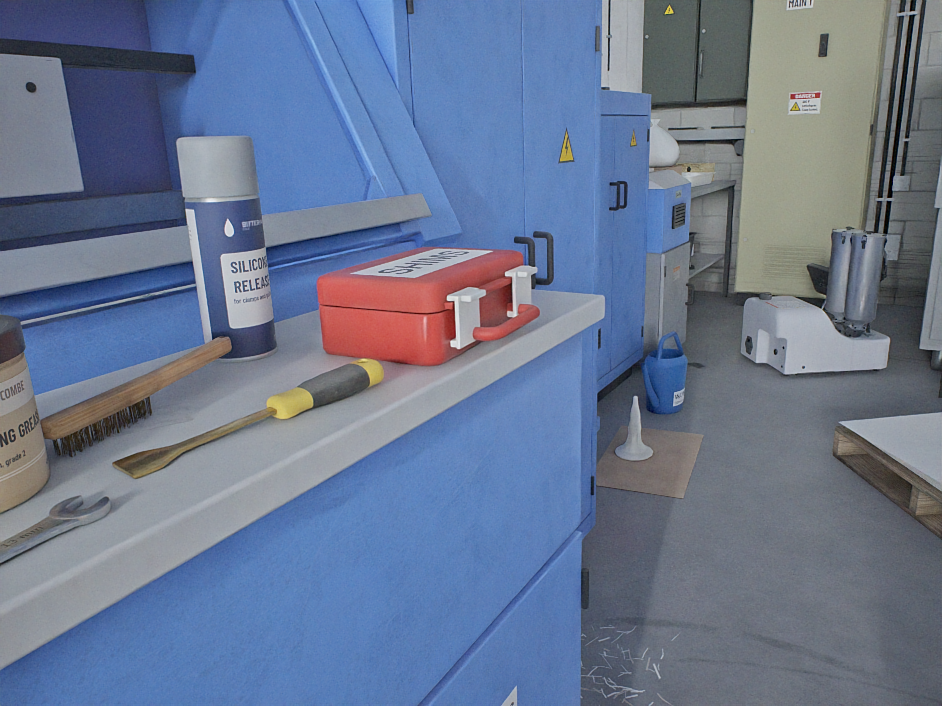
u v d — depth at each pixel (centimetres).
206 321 67.5
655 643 192.1
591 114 191.3
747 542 237.4
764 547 234.2
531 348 75.0
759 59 500.8
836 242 401.0
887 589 211.0
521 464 83.2
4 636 32.8
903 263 528.1
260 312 68.1
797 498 264.3
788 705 170.0
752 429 326.0
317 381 55.5
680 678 179.5
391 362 66.4
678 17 536.8
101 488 43.7
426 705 71.6
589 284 203.8
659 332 399.0
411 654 67.9
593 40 187.0
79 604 35.7
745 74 524.0
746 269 541.1
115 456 48.2
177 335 78.1
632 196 357.4
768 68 499.5
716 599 209.2
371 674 62.8
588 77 187.0
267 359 68.7
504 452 79.2
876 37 464.0
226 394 59.4
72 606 35.4
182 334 78.6
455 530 72.2
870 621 197.7
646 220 379.4
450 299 63.6
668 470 288.7
